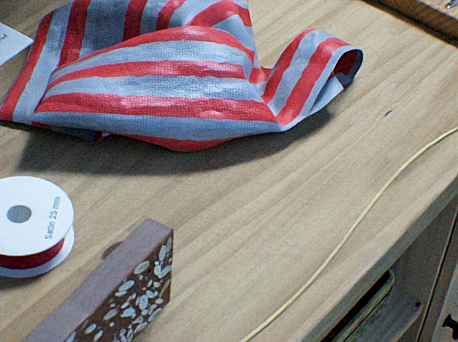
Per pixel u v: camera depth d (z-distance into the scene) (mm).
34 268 926
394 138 1087
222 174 1030
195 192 1010
